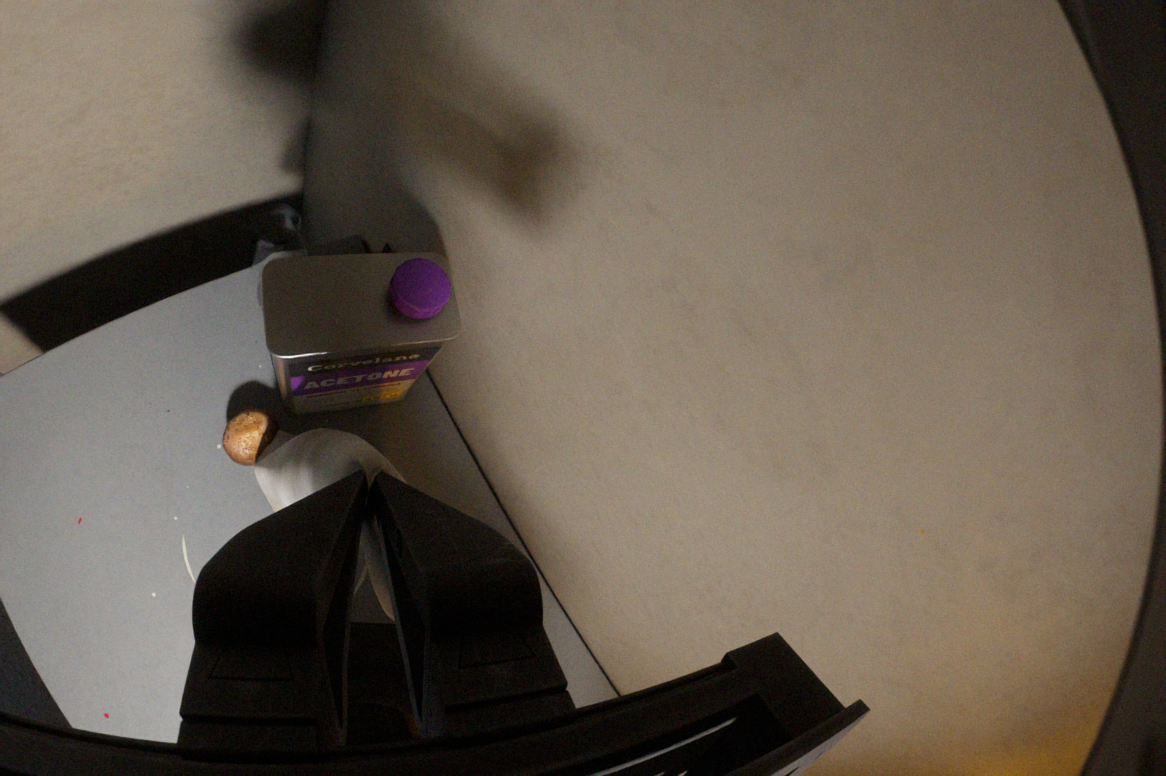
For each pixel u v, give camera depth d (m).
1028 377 0.093
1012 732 0.113
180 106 0.304
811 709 0.059
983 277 0.096
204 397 0.316
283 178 0.504
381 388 0.343
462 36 0.209
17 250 0.274
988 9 0.063
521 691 0.057
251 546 0.063
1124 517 0.073
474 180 0.256
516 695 0.056
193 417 0.307
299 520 0.079
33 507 0.211
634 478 0.260
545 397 0.296
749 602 0.226
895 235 0.112
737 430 0.190
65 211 0.295
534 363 0.289
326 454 0.166
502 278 0.277
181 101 0.300
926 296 0.111
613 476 0.275
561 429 0.298
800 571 0.191
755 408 0.178
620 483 0.273
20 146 0.199
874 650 0.170
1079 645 0.088
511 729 0.051
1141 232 0.054
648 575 0.293
